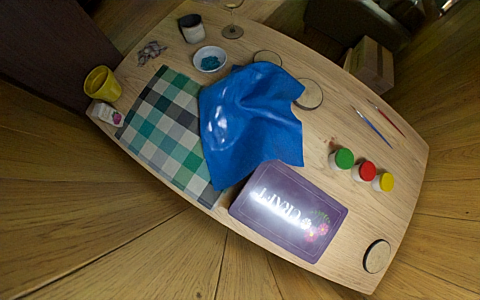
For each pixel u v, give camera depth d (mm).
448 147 354
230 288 207
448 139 363
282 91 381
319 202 333
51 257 78
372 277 361
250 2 1457
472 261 127
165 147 436
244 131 437
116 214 209
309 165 426
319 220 326
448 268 184
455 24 335
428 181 404
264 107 414
